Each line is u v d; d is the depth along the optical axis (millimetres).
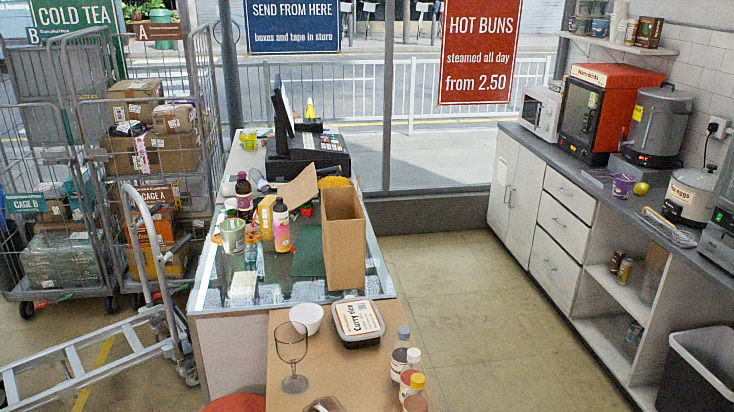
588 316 2630
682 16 2332
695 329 1968
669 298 1967
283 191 2163
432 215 3682
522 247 3119
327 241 1455
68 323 2730
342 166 2340
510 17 3215
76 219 2879
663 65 2473
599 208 2327
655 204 2179
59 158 2304
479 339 2652
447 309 2892
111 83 2855
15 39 2679
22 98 2785
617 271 2366
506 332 2705
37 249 2626
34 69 2743
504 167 3315
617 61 2836
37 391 2270
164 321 2480
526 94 3176
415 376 987
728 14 2073
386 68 3214
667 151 2275
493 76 3375
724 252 1650
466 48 3260
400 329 1119
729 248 1630
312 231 1879
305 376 1203
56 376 2361
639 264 2478
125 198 2162
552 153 2799
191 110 2530
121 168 2485
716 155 2190
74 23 2822
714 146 2197
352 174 2423
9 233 2680
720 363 2014
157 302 2924
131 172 2503
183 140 2469
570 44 3317
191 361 2244
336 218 1700
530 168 2948
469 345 2609
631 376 2146
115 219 2831
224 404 1465
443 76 3320
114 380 2349
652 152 2292
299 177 2194
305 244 1788
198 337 1476
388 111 3344
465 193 3695
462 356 2532
